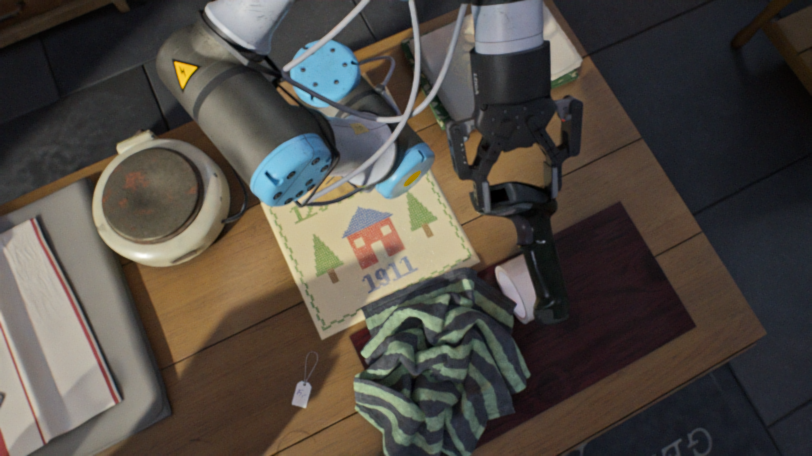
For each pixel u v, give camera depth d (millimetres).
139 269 792
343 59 638
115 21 1770
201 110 423
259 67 431
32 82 1707
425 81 860
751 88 1745
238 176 824
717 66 1764
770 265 1590
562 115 501
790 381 1503
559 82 867
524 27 428
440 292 783
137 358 743
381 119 482
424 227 816
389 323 753
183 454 727
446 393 709
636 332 777
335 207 822
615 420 748
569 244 810
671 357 772
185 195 742
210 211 753
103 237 744
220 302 782
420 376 729
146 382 735
